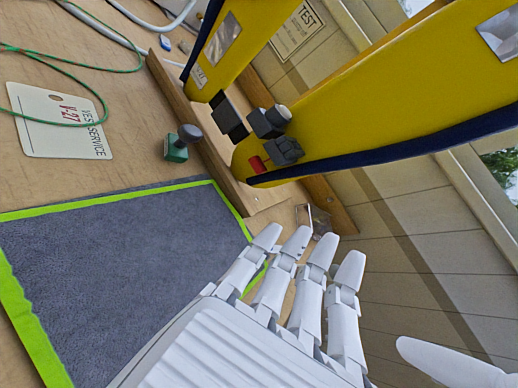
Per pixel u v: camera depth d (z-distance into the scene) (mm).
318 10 411
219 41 242
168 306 162
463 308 407
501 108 126
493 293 371
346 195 488
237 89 536
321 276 103
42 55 193
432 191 382
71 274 131
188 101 312
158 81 300
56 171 158
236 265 89
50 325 115
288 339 59
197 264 198
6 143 145
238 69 244
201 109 328
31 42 195
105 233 156
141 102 260
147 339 143
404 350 68
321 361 59
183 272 185
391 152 163
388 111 161
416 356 64
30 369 107
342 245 535
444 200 375
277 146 197
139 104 256
